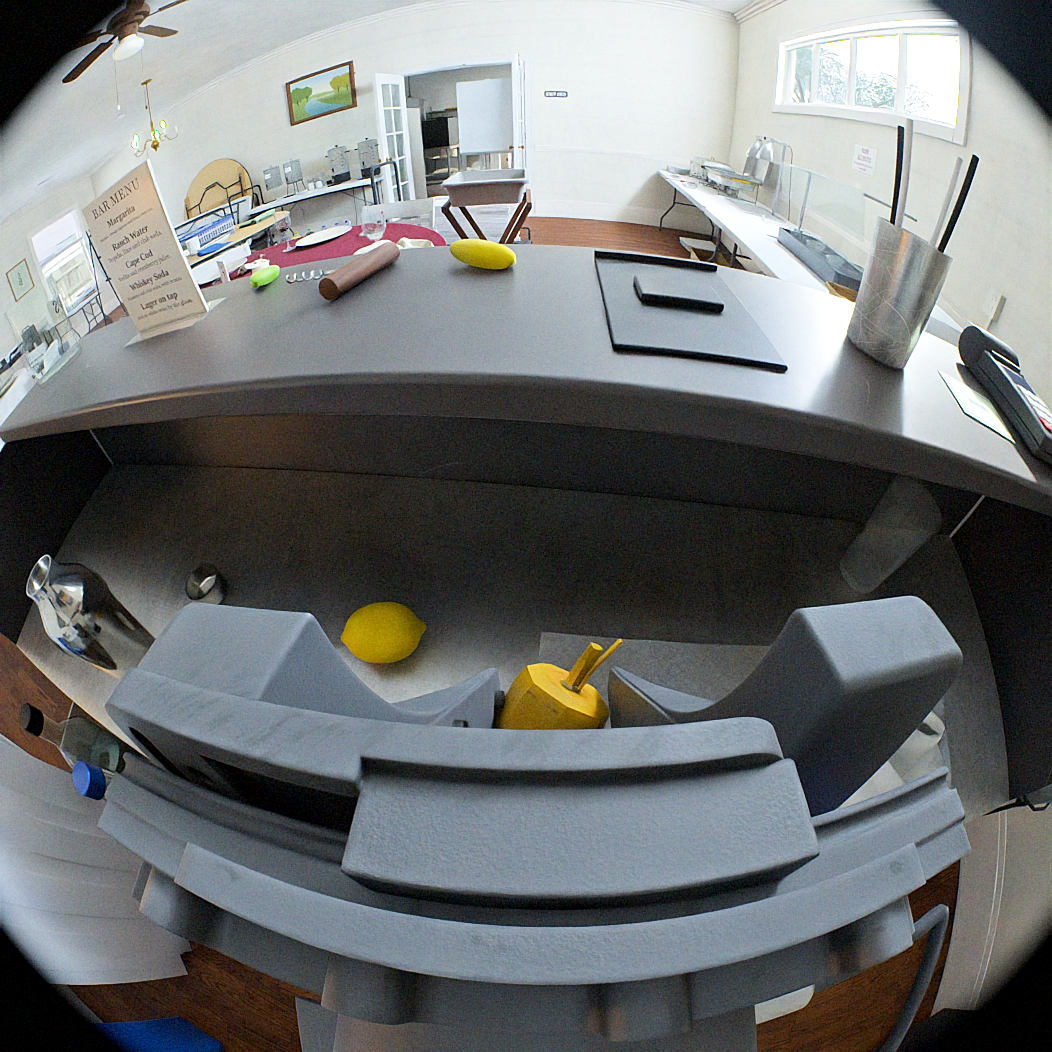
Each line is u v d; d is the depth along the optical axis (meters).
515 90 2.666
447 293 0.286
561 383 0.213
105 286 4.365
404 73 2.835
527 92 3.061
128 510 0.503
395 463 0.506
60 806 0.437
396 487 0.510
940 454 0.191
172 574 0.432
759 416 0.206
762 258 1.418
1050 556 0.239
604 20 2.189
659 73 2.654
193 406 0.245
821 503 0.457
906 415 0.208
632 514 0.480
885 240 0.187
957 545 0.433
